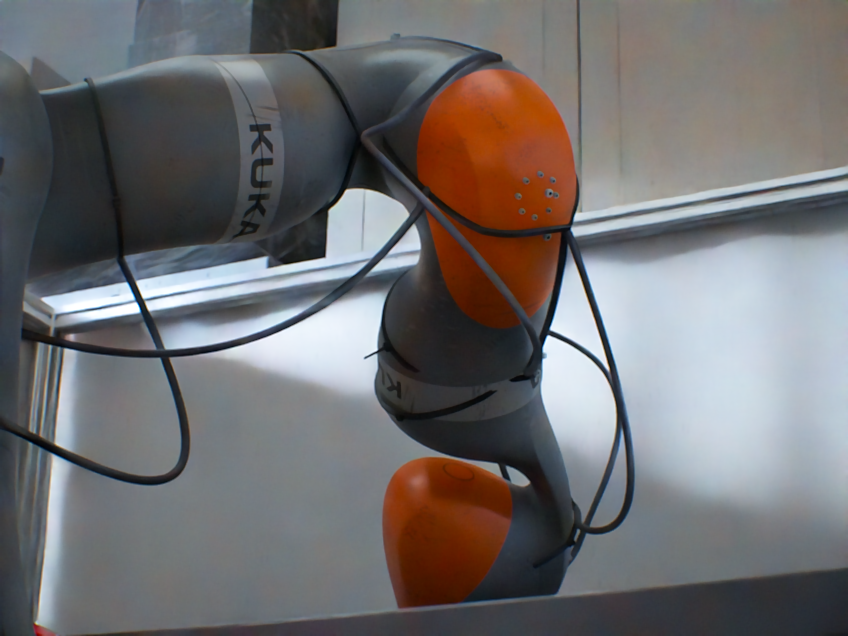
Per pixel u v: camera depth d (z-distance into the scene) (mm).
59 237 1281
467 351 1455
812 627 707
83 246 1289
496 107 1356
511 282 1399
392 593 2119
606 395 2085
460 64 1381
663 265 2123
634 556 2002
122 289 2749
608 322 2118
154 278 2729
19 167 1157
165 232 1295
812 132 2521
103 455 2373
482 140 1345
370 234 2779
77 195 1283
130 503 2332
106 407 2399
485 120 1350
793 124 2538
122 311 2394
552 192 1359
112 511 2338
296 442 2249
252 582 2210
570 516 1613
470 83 1374
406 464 1630
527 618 761
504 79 1381
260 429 2283
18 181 1155
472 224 1359
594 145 2665
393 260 2237
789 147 2528
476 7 2846
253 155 1283
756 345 2032
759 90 2580
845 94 2519
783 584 718
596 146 2663
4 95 1163
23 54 3726
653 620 737
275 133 1291
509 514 1597
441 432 1503
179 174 1271
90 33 3662
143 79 1294
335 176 1347
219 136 1272
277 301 2341
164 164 1271
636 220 2109
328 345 2278
